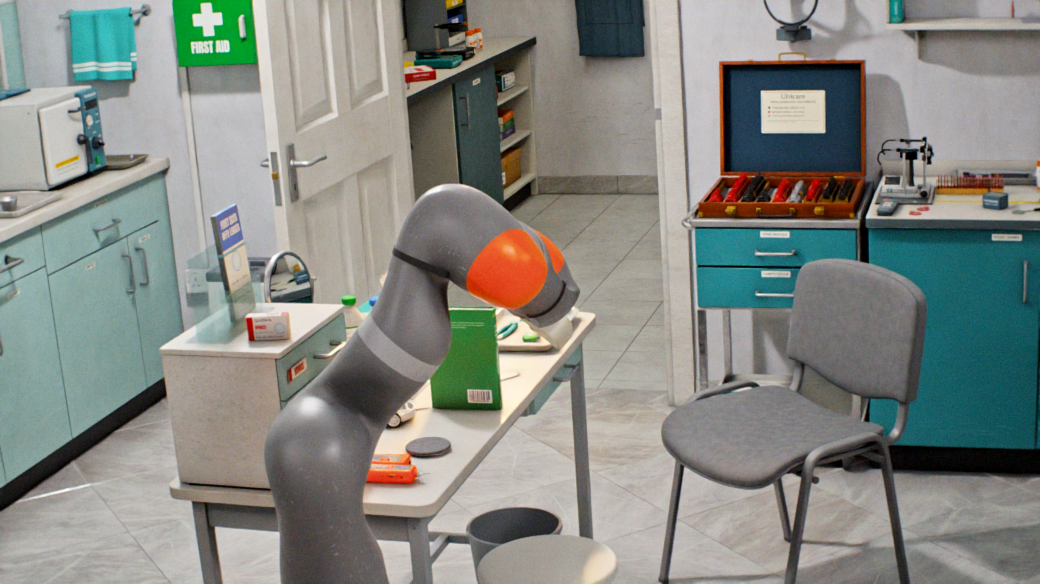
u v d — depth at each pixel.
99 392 5.488
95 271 5.452
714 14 5.136
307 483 2.461
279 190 4.739
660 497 4.804
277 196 4.746
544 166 8.907
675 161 5.296
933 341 4.650
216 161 5.821
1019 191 4.779
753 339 5.404
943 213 4.576
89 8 5.804
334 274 5.083
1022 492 4.612
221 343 3.021
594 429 5.392
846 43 5.035
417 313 2.452
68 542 4.753
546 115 8.821
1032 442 4.642
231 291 3.124
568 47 8.675
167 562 4.581
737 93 5.108
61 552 4.685
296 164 4.757
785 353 5.384
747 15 5.105
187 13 5.553
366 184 5.292
